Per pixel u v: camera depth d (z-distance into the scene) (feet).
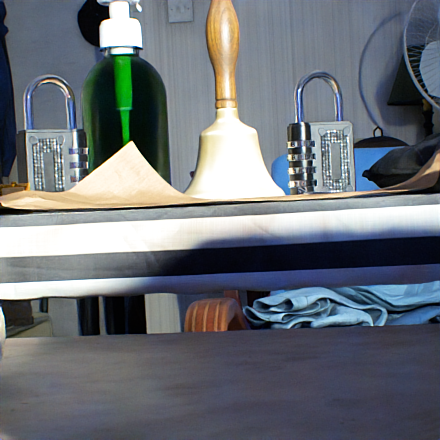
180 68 13.055
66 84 2.616
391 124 12.726
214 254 1.797
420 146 2.496
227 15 2.787
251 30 12.921
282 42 12.874
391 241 1.762
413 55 11.973
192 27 13.017
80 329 18.148
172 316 13.165
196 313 6.129
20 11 18.118
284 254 1.782
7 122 17.234
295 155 2.741
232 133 2.752
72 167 2.600
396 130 12.720
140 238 1.813
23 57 18.136
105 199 2.575
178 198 2.632
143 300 16.918
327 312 6.963
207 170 2.757
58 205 2.302
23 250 1.834
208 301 6.304
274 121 12.917
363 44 12.742
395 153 2.667
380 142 11.208
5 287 1.841
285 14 12.858
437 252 1.755
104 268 1.818
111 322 17.544
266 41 12.900
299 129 2.740
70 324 18.169
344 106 12.796
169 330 13.176
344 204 1.795
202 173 2.765
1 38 17.112
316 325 6.664
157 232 1.810
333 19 12.781
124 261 1.813
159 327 13.192
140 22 13.105
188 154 13.075
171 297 13.160
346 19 12.760
